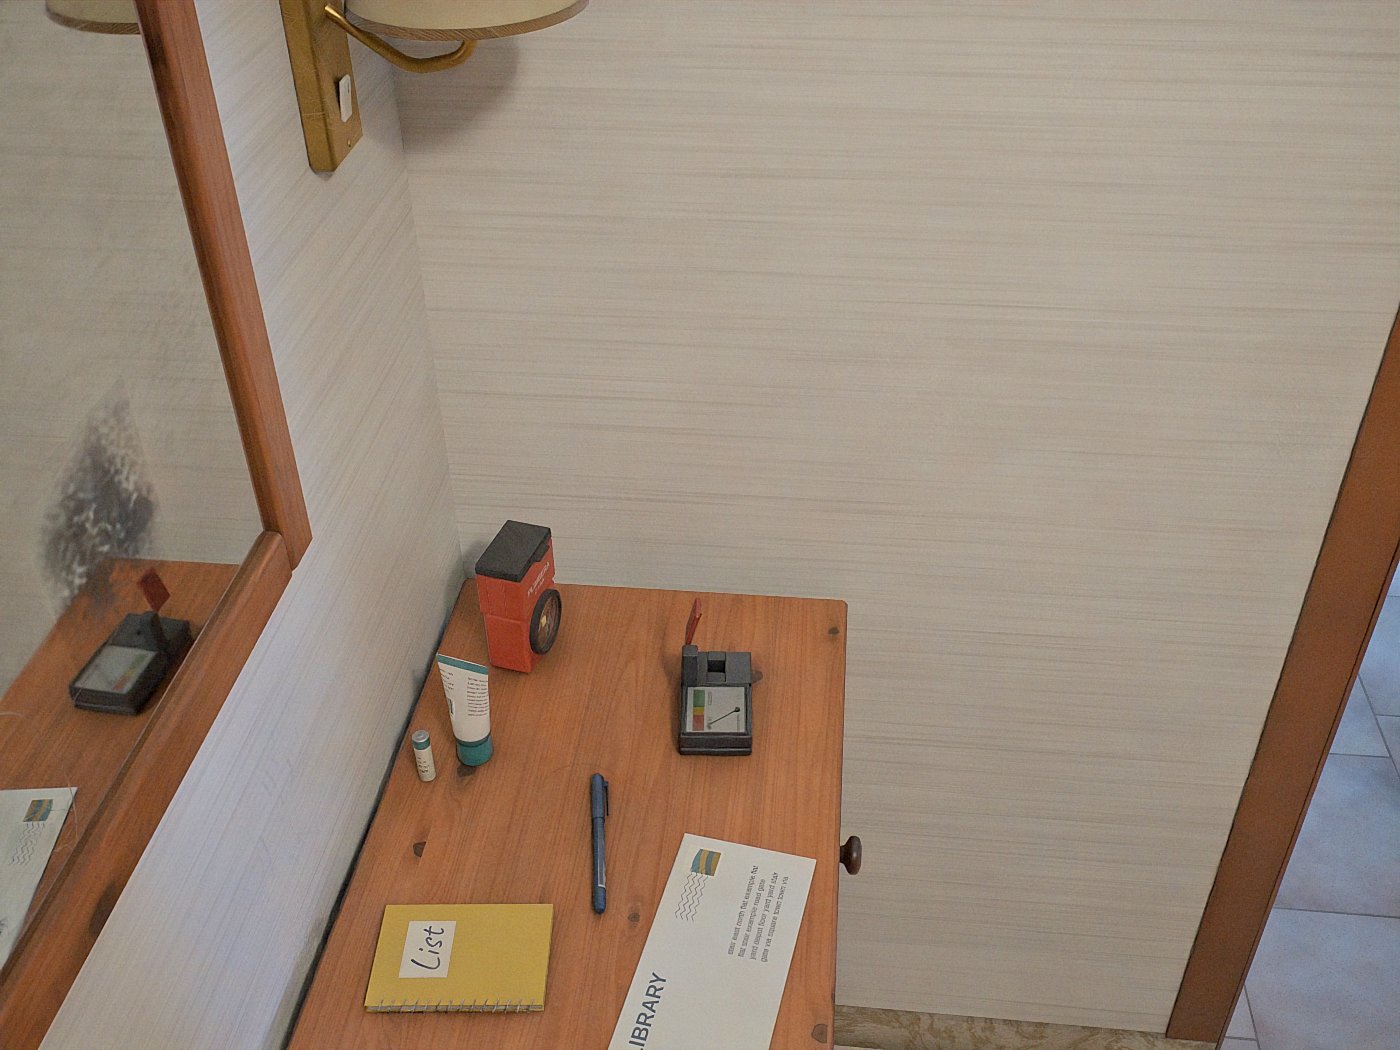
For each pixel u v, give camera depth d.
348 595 1.127
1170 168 1.142
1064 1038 1.840
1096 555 1.381
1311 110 1.102
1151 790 1.565
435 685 1.296
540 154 1.195
